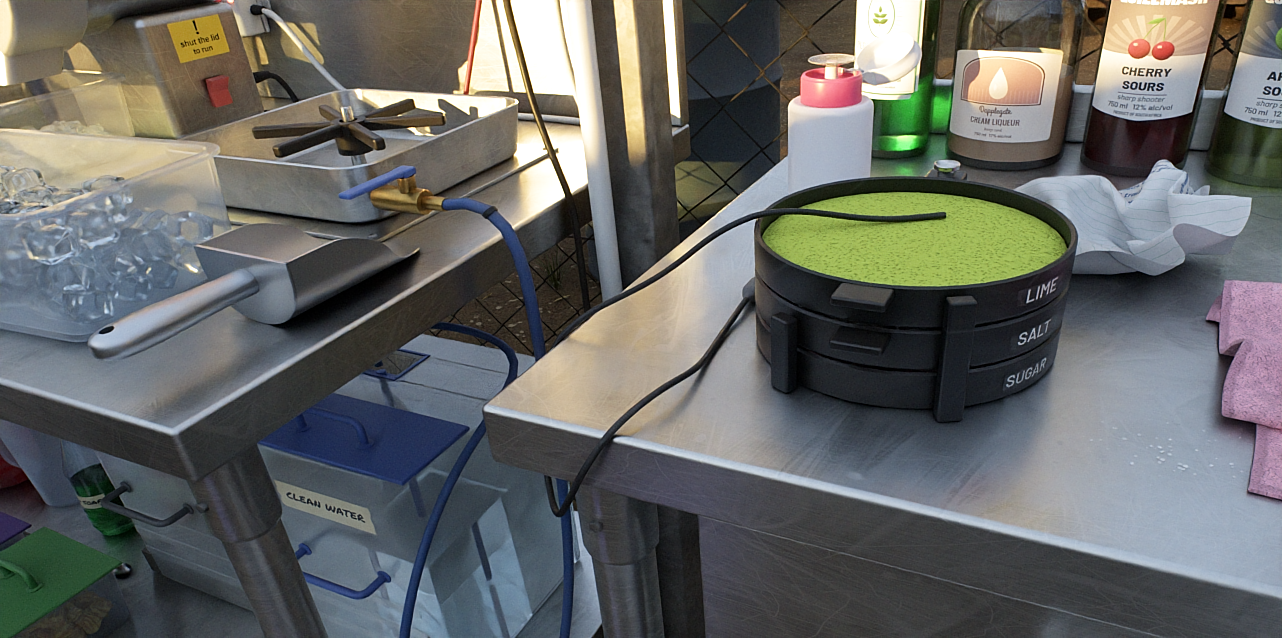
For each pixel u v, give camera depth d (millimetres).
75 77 930
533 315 711
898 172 731
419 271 656
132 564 1333
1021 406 422
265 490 576
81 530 1411
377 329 605
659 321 521
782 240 466
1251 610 319
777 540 417
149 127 919
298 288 562
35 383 539
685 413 434
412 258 679
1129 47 645
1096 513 353
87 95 936
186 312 532
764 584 436
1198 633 334
